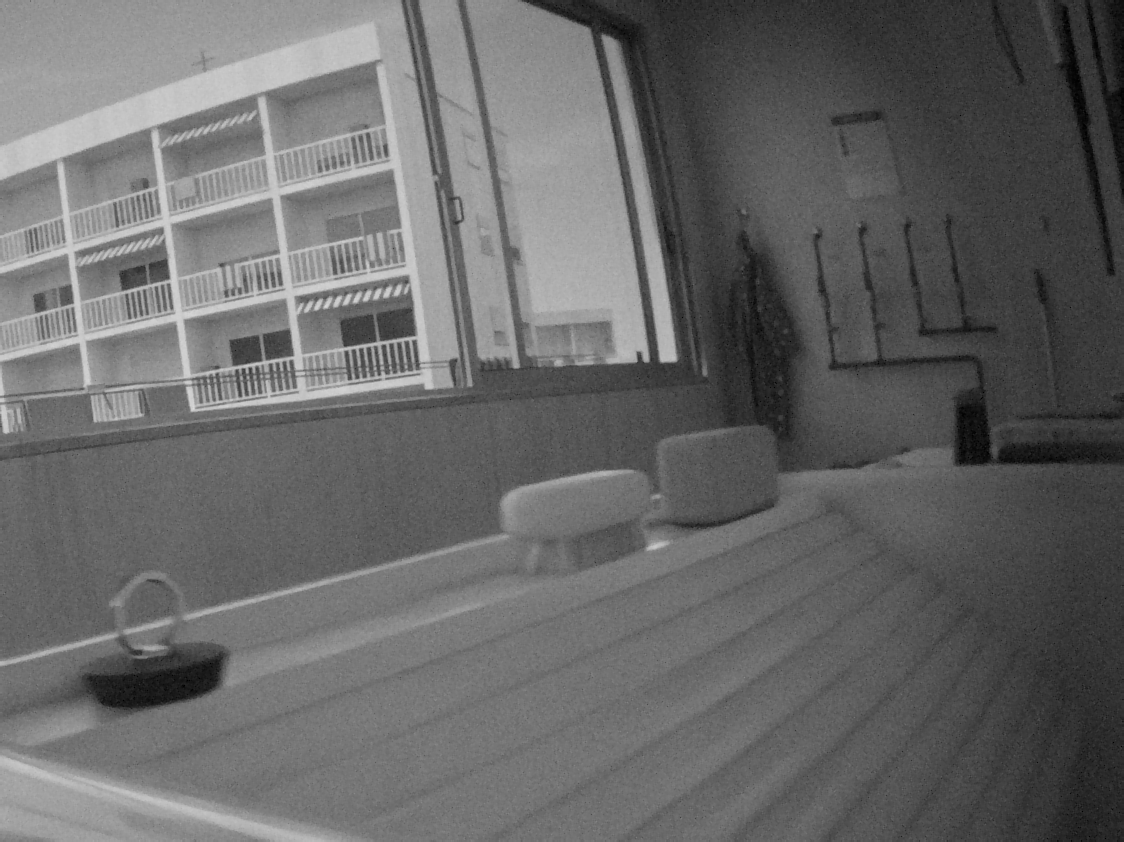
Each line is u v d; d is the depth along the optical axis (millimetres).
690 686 381
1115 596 455
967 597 542
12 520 1873
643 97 3446
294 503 2290
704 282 3544
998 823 351
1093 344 2491
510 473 2771
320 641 362
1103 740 470
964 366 2930
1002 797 367
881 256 3083
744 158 3391
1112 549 454
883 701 412
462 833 290
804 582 496
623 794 317
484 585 432
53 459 1923
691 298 3525
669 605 437
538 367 2927
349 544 2394
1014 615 517
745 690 388
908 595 522
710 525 523
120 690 301
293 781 290
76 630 1957
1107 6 1223
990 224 2712
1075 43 2234
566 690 359
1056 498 483
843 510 599
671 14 3438
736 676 400
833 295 3261
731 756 355
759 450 550
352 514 2400
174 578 2094
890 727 393
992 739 408
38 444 1903
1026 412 1288
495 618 389
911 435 3141
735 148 3407
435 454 2579
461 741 322
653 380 3272
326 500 2349
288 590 405
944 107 2713
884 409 3203
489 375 2774
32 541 1898
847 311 3234
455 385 3074
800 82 3131
